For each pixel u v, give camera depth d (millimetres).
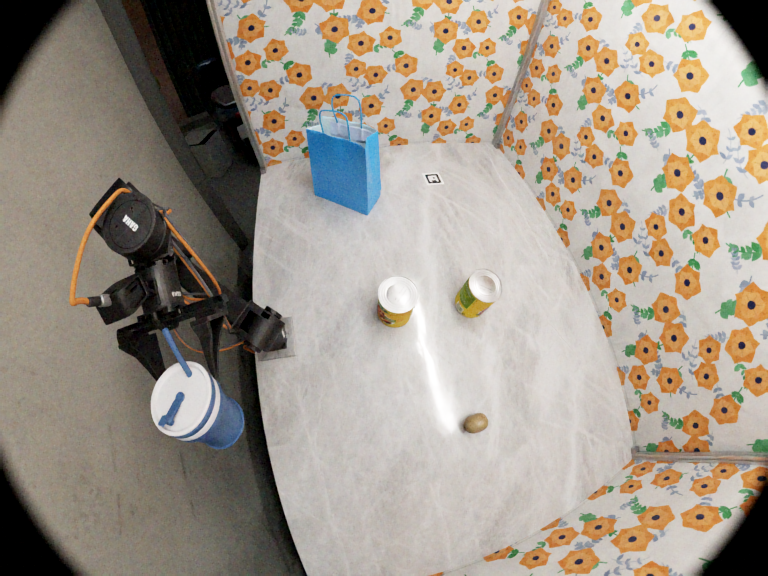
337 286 582
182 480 444
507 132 791
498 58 544
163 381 213
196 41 1648
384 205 696
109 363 351
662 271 349
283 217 667
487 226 683
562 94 484
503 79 618
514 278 613
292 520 348
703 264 238
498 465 416
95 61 196
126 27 280
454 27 451
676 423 277
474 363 516
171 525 302
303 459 414
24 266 141
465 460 424
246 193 2006
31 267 157
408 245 640
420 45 501
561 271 631
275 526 790
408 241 645
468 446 438
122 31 276
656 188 321
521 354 526
